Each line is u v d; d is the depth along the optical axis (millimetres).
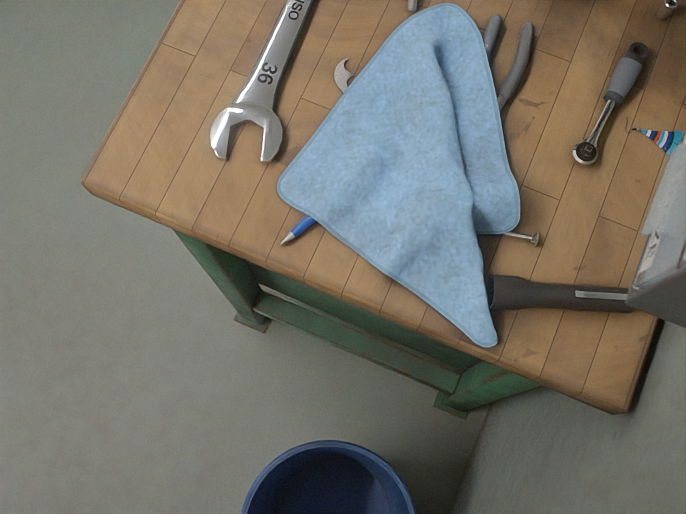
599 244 750
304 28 813
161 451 1553
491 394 1154
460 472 1540
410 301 736
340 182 756
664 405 659
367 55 805
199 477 1540
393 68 798
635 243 750
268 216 759
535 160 773
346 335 1412
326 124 782
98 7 1820
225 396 1581
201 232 756
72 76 1773
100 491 1533
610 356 721
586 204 761
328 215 748
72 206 1690
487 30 800
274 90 785
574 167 771
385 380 1589
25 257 1660
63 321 1623
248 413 1572
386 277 742
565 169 771
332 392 1583
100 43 1795
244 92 784
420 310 734
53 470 1544
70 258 1659
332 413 1571
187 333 1616
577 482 806
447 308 729
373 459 1229
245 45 808
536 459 1016
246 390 1584
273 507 1489
